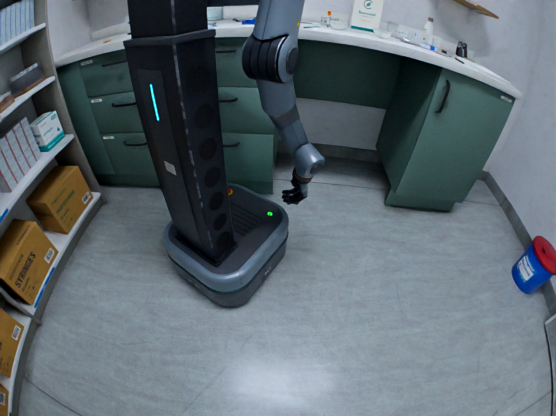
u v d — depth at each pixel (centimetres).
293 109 54.3
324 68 132.8
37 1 44.9
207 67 46.6
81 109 106.1
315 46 123.7
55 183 102.6
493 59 109.6
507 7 76.2
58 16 78.5
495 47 102.9
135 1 35.9
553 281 96.0
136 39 41.0
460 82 85.8
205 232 76.4
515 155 140.6
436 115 99.7
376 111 154.7
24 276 76.6
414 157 117.9
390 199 147.6
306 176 74.3
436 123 102.6
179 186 67.7
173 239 94.6
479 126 98.8
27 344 71.8
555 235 99.5
